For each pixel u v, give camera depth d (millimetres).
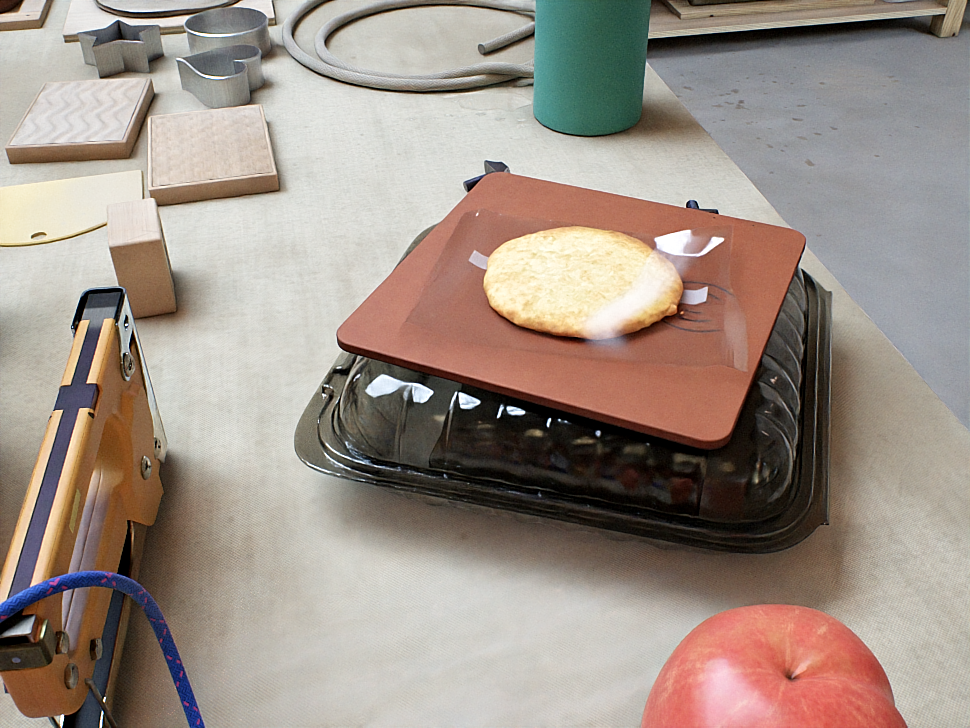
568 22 729
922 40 3072
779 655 320
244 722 384
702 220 533
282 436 510
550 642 411
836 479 483
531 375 432
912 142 2531
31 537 336
